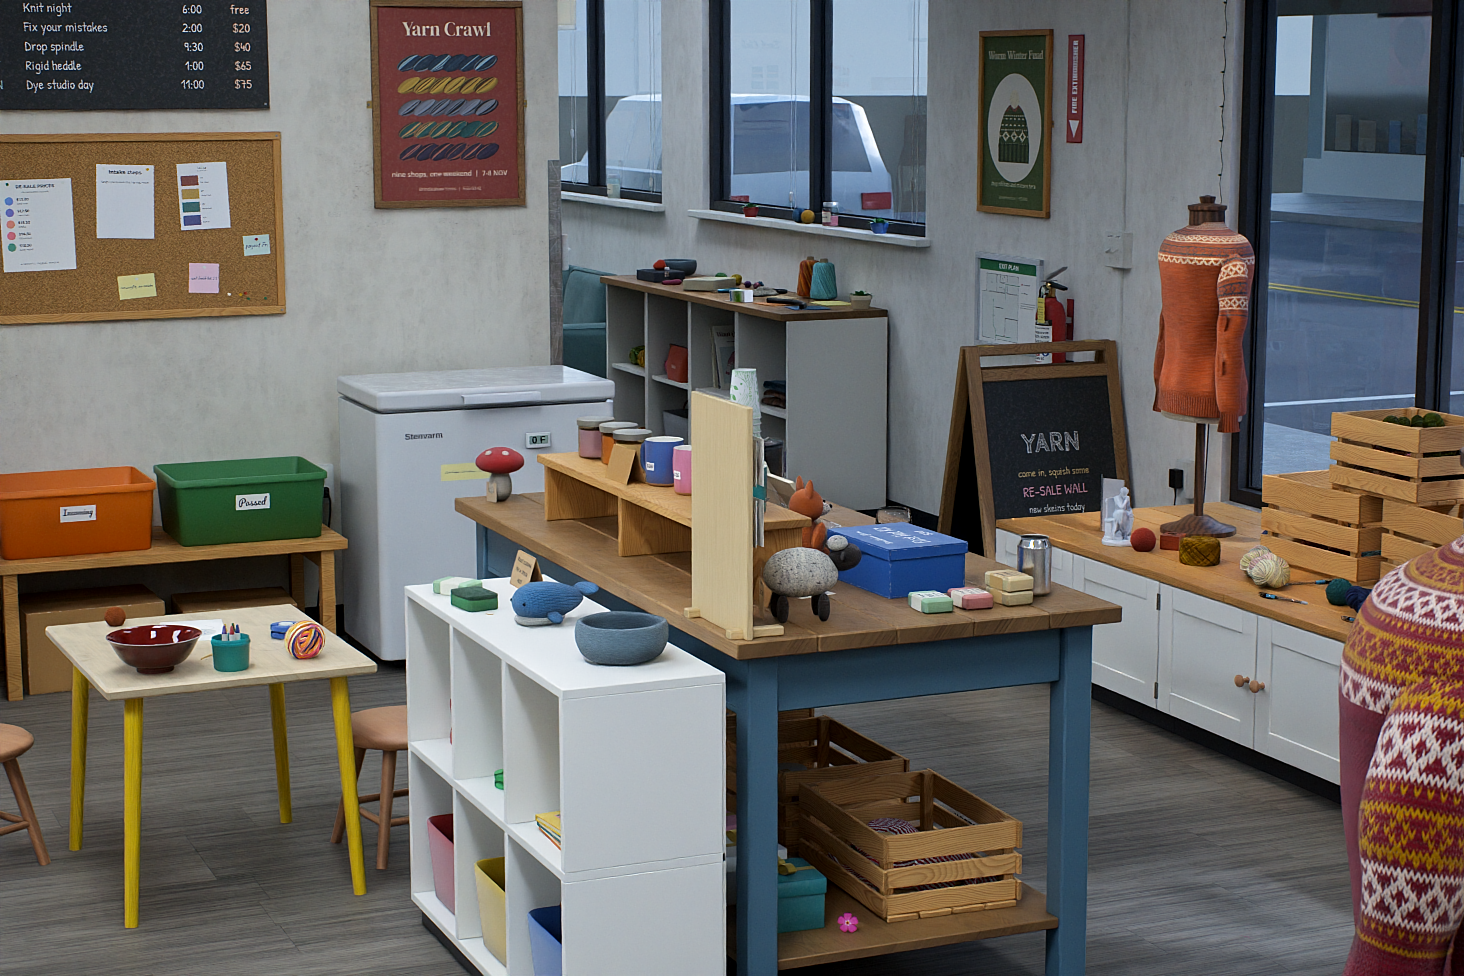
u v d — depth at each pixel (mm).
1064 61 8639
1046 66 8711
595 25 12966
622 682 4447
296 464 7909
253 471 7864
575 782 4430
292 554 7959
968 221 9332
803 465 9891
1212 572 6834
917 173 9613
